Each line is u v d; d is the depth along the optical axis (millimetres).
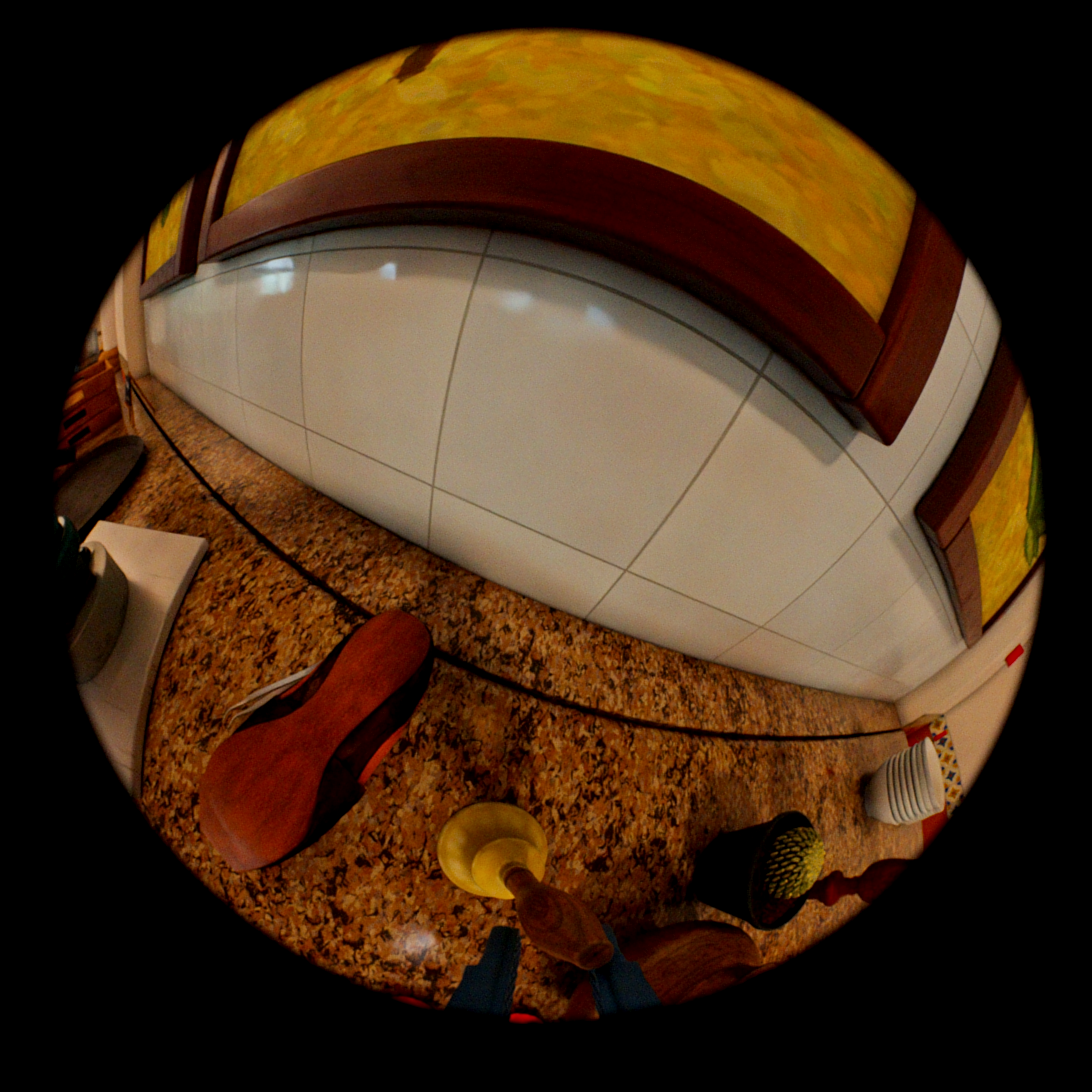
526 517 247
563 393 179
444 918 57
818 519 175
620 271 123
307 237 112
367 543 278
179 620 109
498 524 260
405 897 63
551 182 72
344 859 68
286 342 182
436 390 195
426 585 272
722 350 135
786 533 192
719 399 154
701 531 214
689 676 289
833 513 167
